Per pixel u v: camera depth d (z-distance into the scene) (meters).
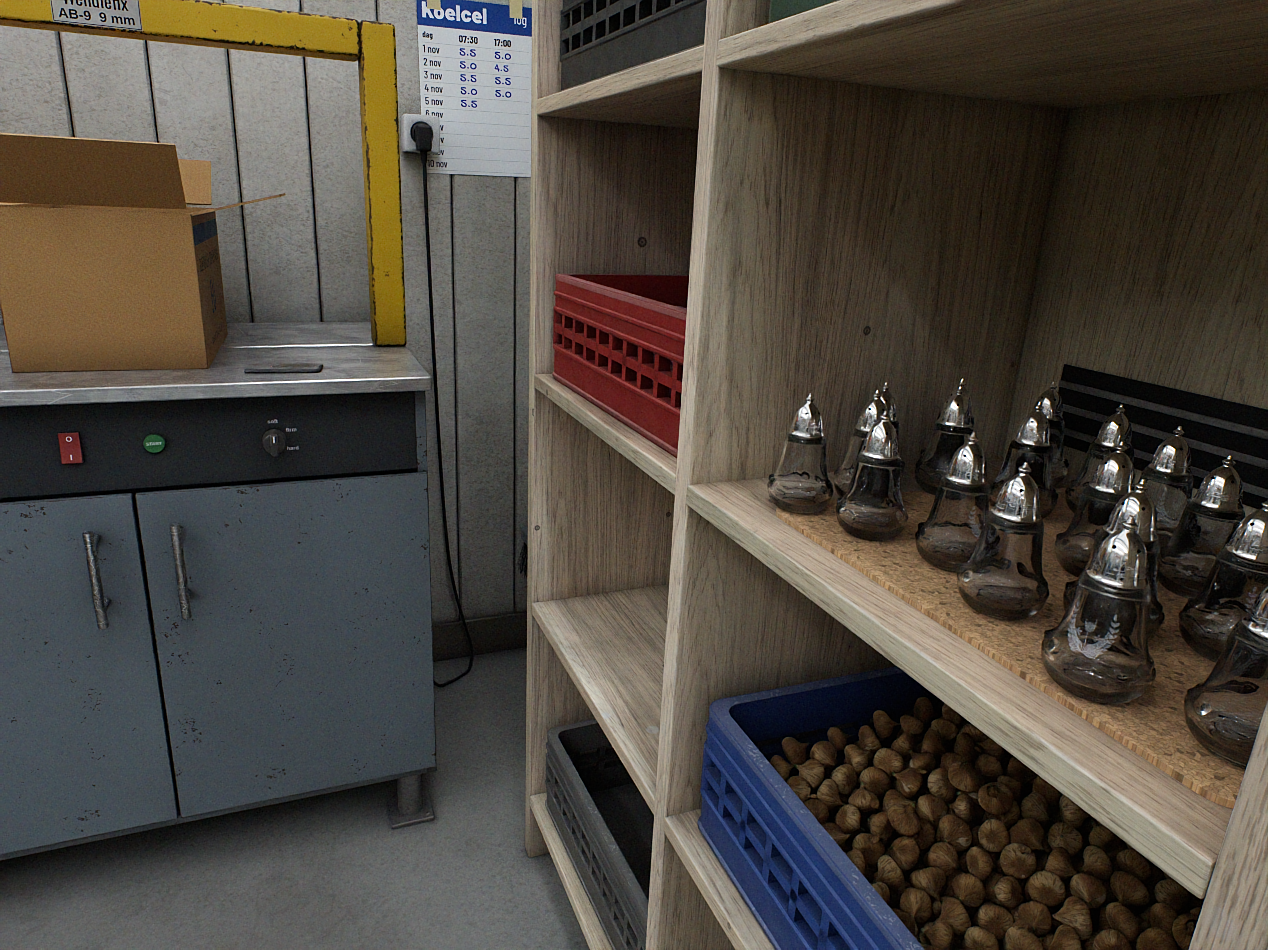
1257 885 0.289
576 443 1.145
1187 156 0.628
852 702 0.792
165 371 1.096
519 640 1.940
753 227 0.639
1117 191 0.682
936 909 0.630
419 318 1.649
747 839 0.688
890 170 0.670
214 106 1.417
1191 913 0.580
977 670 0.425
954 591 0.505
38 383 1.000
